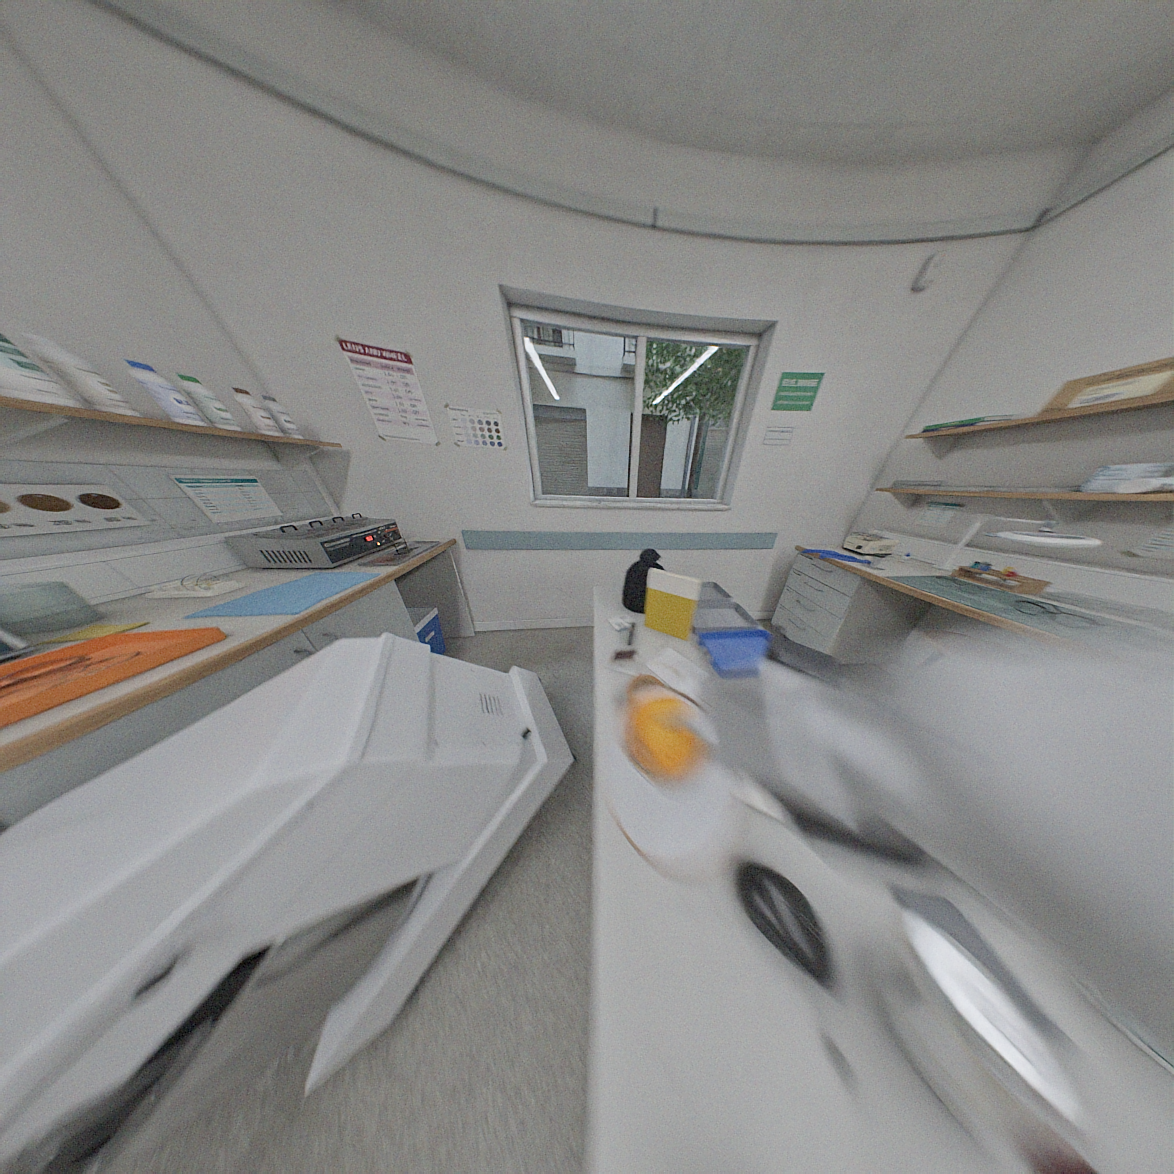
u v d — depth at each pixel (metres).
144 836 0.450
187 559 1.108
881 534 1.757
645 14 1.015
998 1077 0.267
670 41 1.052
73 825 0.537
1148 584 1.206
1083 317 1.417
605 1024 0.311
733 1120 0.289
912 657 0.100
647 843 0.233
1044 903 0.071
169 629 0.863
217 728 0.604
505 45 1.093
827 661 0.507
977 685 0.080
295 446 1.418
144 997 0.449
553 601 2.173
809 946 0.340
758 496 1.985
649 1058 0.301
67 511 1.000
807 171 1.350
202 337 1.289
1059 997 0.372
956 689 0.082
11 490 0.949
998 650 0.085
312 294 1.317
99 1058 0.481
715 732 0.144
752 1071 0.303
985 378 1.619
